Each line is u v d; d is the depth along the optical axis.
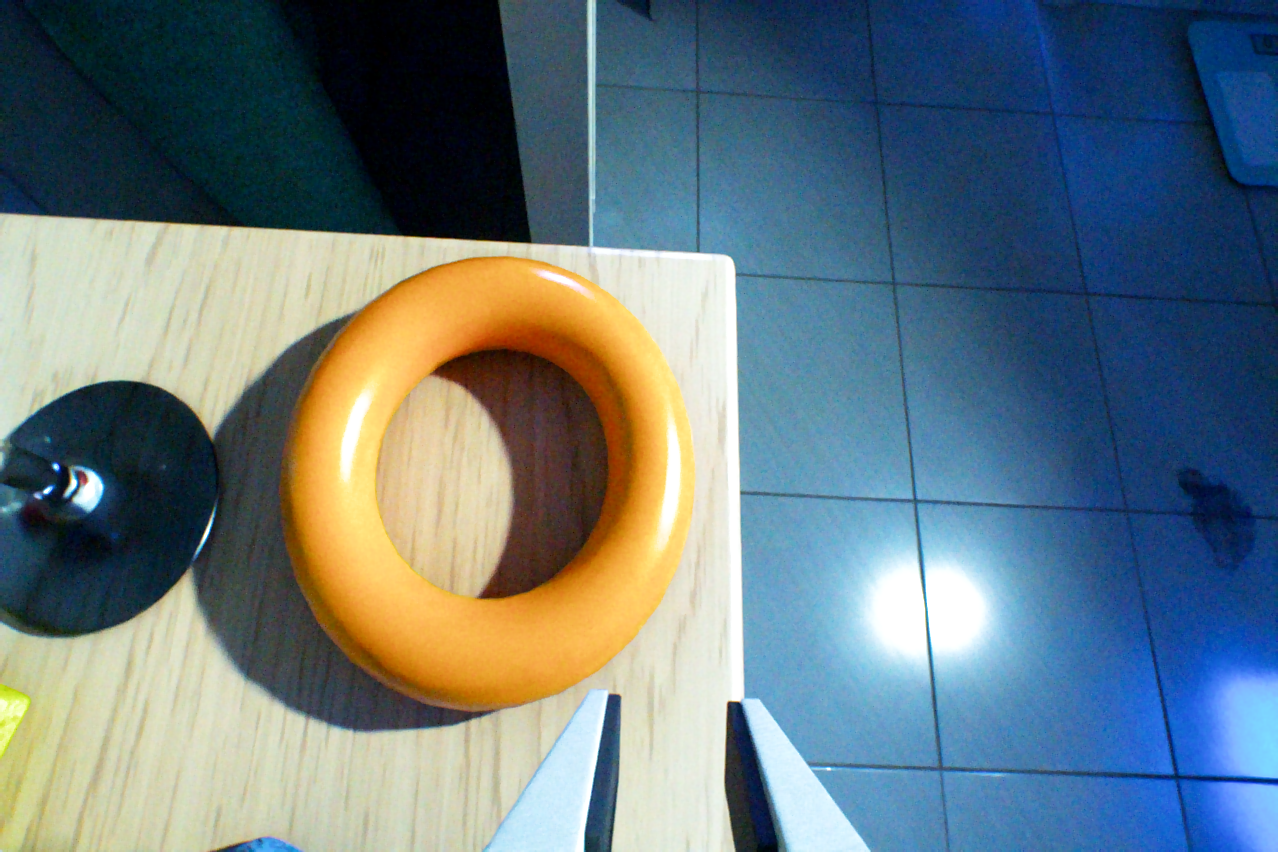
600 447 0.190
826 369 1.036
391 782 0.164
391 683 0.155
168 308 0.197
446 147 1.122
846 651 0.918
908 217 1.120
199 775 0.163
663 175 1.124
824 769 0.875
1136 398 1.044
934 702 0.906
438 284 0.178
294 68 0.635
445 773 0.165
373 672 0.155
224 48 0.592
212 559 0.177
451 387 0.193
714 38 1.212
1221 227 1.140
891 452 1.002
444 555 0.180
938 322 1.067
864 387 1.030
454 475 0.186
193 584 0.175
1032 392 1.039
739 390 1.020
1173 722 0.909
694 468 0.176
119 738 0.164
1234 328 1.086
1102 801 0.878
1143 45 1.248
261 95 0.638
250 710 0.167
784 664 0.910
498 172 1.113
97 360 0.191
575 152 0.337
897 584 0.947
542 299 0.179
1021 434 1.019
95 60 0.535
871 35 1.229
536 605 0.158
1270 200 1.160
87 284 0.198
